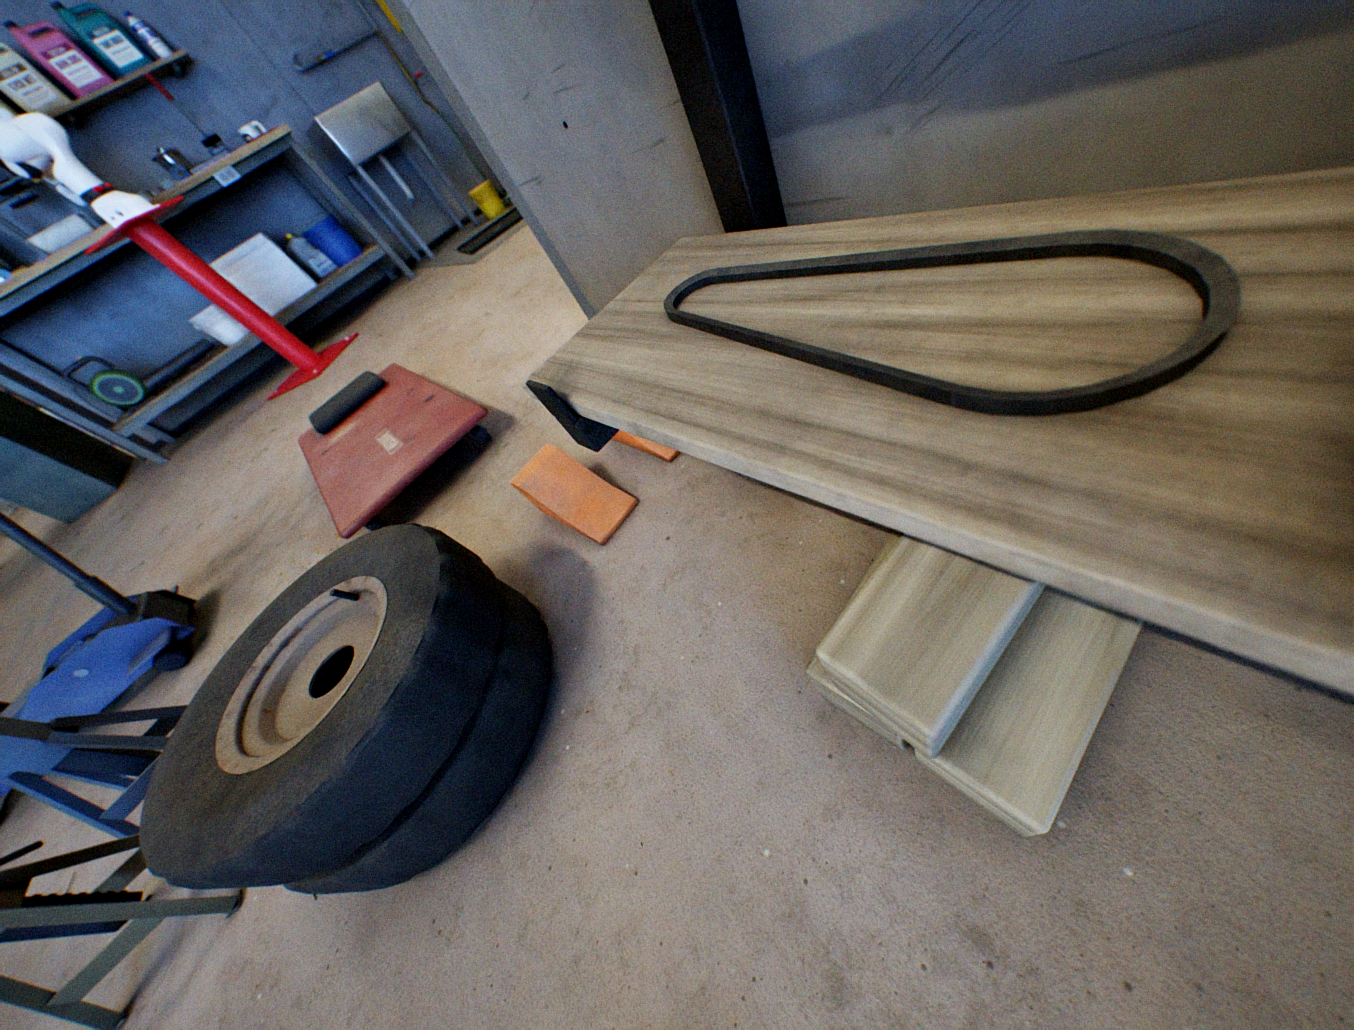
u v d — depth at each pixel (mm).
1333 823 294
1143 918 301
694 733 492
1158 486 161
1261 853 298
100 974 531
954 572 308
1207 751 335
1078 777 354
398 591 499
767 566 584
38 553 914
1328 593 127
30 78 2210
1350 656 118
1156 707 360
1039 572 170
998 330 238
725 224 480
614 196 627
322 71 2948
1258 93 244
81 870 754
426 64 659
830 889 371
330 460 1226
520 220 2855
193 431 2940
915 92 335
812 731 447
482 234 3065
